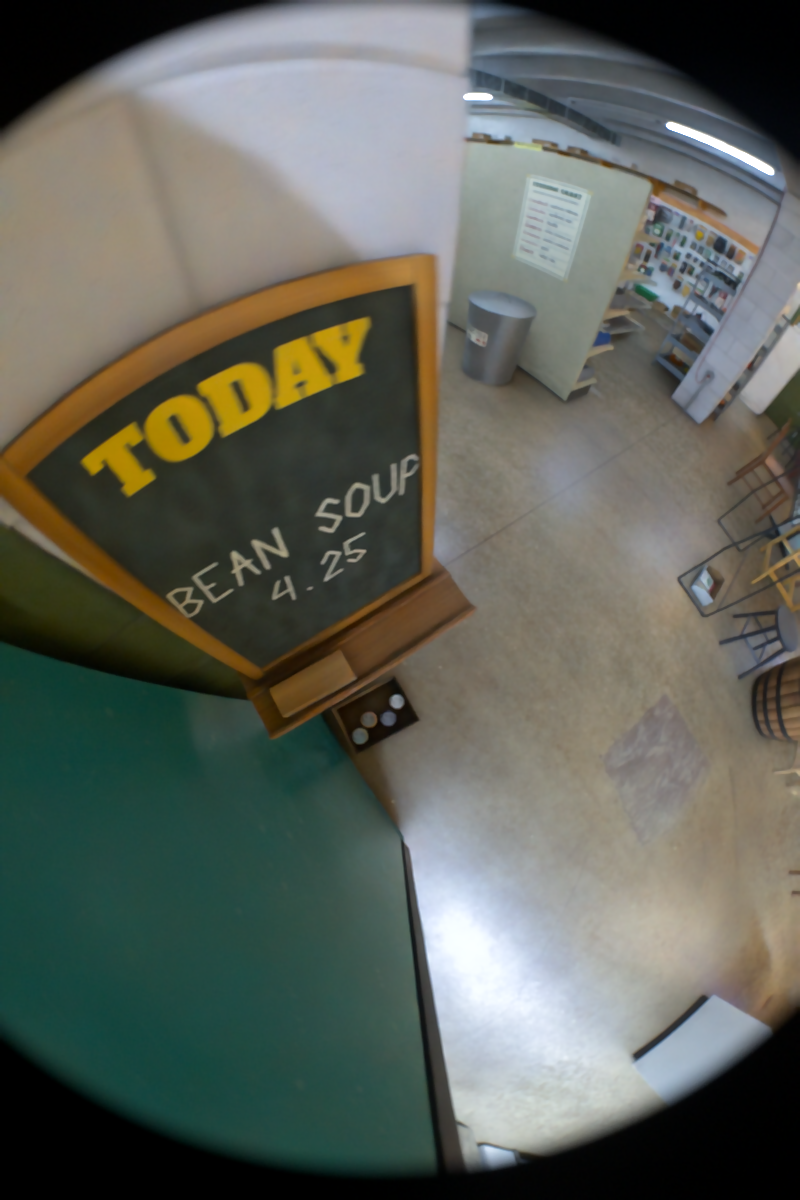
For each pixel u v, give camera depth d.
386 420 0.282
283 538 0.324
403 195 0.127
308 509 0.314
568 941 0.931
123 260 0.088
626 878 1.039
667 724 1.338
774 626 1.094
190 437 0.195
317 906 0.338
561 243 1.281
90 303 0.096
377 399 0.259
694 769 1.220
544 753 1.342
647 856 1.071
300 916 0.290
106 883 0.126
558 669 1.487
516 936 0.983
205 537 0.266
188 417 0.183
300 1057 0.091
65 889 0.093
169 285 0.117
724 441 2.207
